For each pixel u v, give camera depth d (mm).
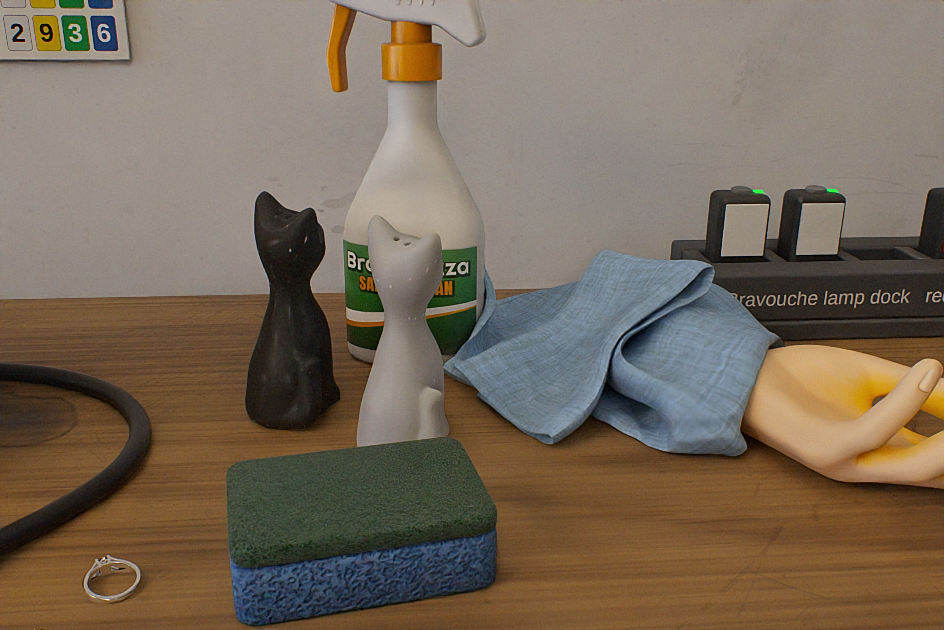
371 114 637
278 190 649
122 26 598
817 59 654
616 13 630
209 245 658
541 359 495
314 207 656
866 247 620
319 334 454
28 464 417
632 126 658
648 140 662
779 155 675
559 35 631
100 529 367
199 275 665
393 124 491
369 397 410
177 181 641
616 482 406
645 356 457
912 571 345
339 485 339
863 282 564
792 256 587
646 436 442
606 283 522
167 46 610
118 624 312
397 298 396
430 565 320
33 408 472
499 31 626
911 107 672
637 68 644
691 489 401
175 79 617
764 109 662
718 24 639
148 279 663
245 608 308
